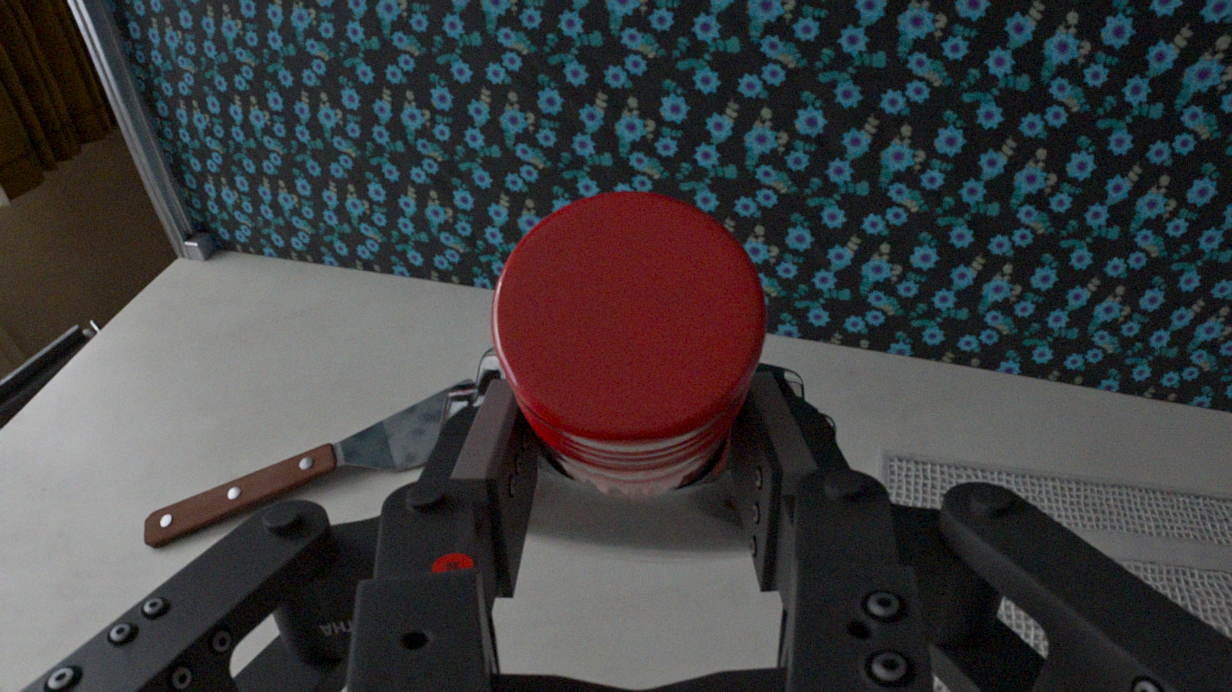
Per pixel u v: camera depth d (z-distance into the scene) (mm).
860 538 74
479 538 87
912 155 447
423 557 74
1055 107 384
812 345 581
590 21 461
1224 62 319
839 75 429
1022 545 69
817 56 425
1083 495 429
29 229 1223
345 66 551
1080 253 441
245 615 66
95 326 880
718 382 85
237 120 635
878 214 486
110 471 518
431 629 57
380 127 585
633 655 388
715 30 437
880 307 539
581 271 92
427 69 529
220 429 553
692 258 92
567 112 517
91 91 1175
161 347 650
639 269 92
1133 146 375
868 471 476
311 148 628
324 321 659
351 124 593
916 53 399
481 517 90
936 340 540
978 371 540
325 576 78
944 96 411
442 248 660
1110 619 55
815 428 109
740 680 58
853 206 490
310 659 80
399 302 672
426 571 72
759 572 99
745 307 89
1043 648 350
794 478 91
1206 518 394
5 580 429
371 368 600
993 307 500
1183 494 413
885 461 477
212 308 695
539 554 447
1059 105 382
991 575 69
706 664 379
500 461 96
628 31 458
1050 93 379
